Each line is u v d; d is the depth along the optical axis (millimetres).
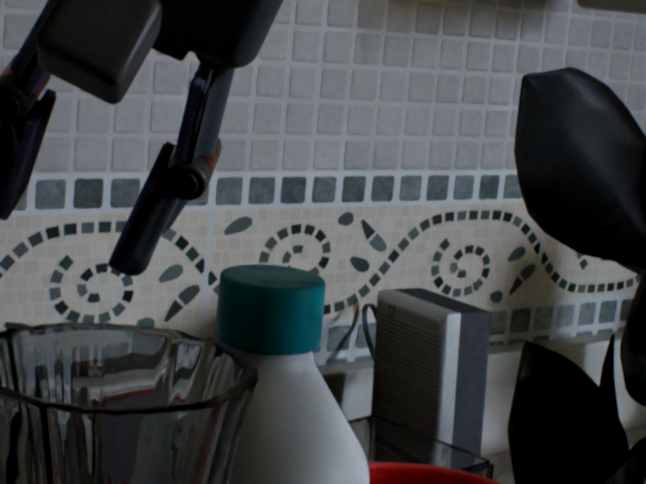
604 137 227
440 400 675
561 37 823
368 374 769
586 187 230
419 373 689
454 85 782
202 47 389
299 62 718
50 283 662
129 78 315
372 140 757
